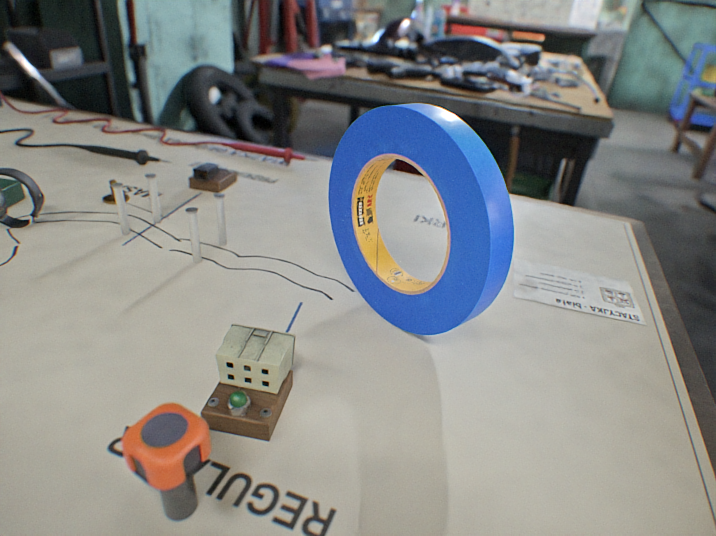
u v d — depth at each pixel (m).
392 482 0.199
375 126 0.255
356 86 1.483
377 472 0.203
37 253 0.329
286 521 0.181
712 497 0.204
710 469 0.218
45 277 0.305
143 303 0.290
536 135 1.410
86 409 0.217
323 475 0.199
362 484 0.197
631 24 5.023
